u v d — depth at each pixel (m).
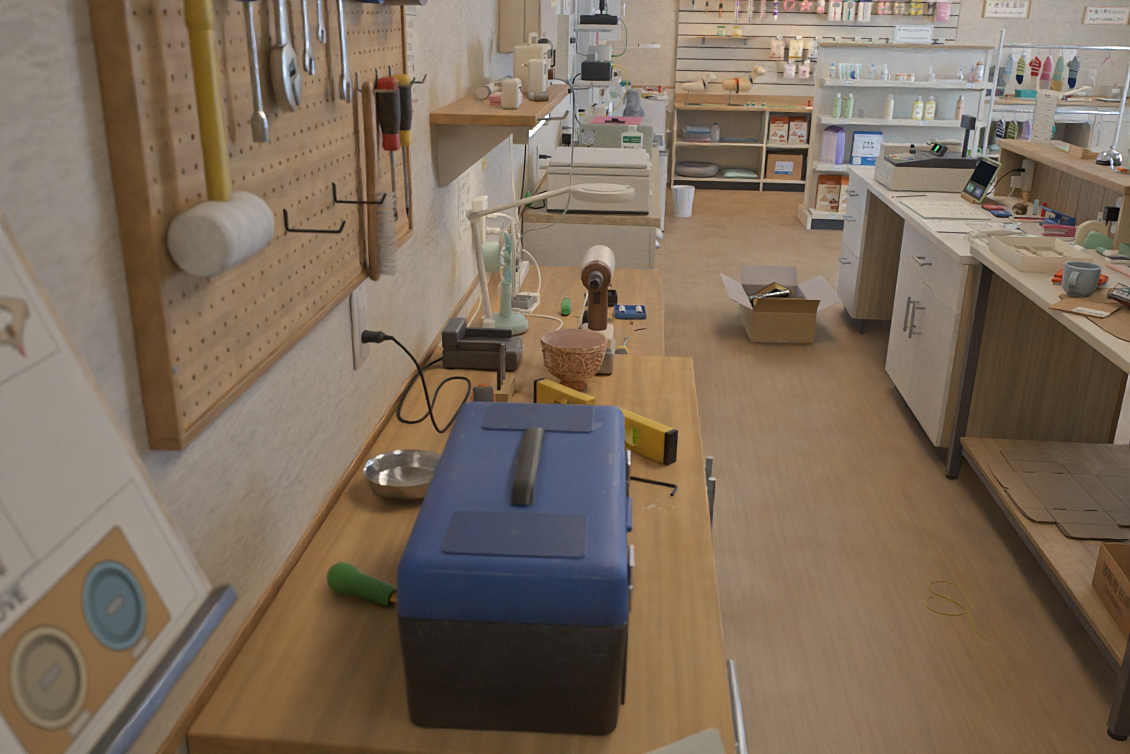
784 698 2.299
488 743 0.915
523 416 1.180
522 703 0.915
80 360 0.606
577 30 5.017
